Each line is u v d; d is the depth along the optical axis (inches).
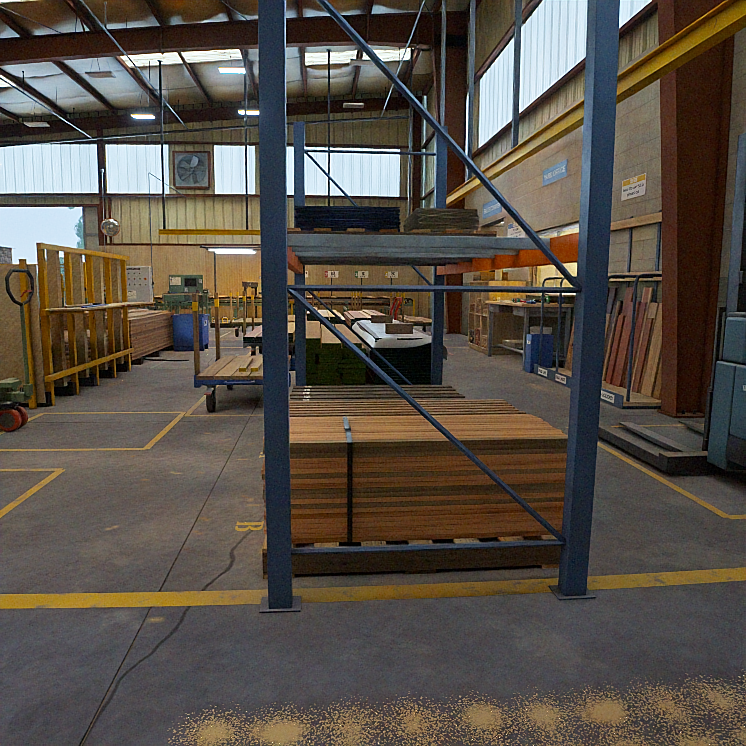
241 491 125.22
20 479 130.71
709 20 119.61
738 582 85.85
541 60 363.06
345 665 67.28
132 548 97.04
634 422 191.69
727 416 127.94
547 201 341.72
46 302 206.59
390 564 88.85
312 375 184.55
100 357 264.54
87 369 244.25
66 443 161.56
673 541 100.56
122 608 78.60
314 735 56.27
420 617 77.44
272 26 68.30
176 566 91.02
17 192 733.49
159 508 114.95
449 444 88.47
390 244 86.93
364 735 56.38
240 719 58.33
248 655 68.92
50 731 55.78
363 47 70.47
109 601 80.24
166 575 88.08
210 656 68.58
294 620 76.52
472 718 58.63
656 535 103.14
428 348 186.56
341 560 88.11
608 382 253.35
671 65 133.50
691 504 118.03
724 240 190.21
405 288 75.00
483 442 88.87
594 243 75.25
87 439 166.11
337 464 87.48
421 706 60.50
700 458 135.21
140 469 139.40
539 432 93.54
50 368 209.69
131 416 196.23
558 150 324.51
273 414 75.02
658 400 215.38
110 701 60.41
